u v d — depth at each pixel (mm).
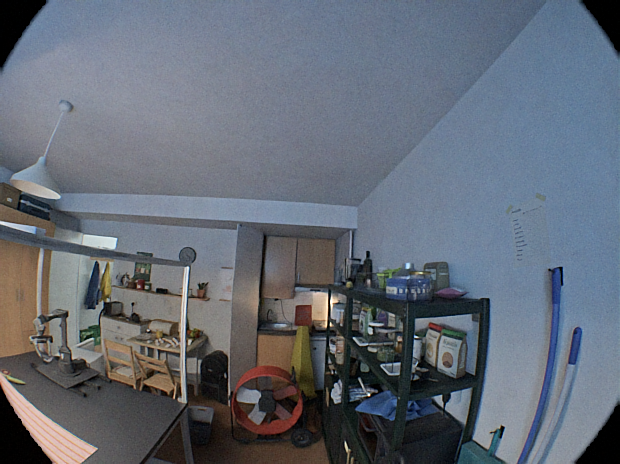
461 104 915
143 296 2838
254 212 2621
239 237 2697
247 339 2712
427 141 1242
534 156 554
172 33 626
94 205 2425
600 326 285
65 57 534
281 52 773
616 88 196
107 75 743
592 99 297
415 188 1385
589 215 366
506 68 607
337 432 1322
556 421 286
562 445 230
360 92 977
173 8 522
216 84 931
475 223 852
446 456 605
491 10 451
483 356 674
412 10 547
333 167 1768
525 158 593
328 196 2440
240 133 1342
